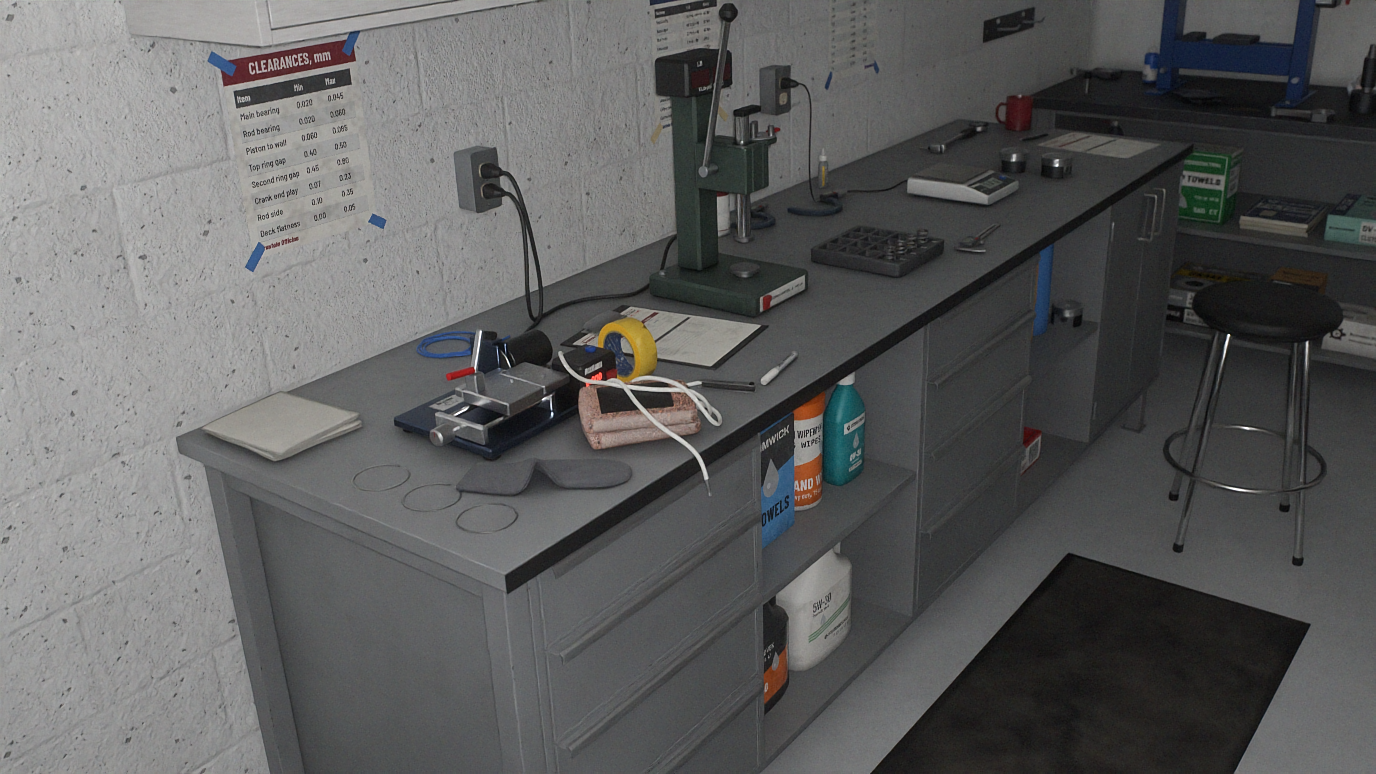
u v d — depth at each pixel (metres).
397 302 2.342
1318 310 3.036
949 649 2.943
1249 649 2.878
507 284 2.566
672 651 2.037
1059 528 3.433
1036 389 3.613
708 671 2.147
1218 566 3.227
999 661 2.873
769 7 3.091
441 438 1.876
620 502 1.772
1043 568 3.250
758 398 2.080
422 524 1.731
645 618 1.958
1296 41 4.072
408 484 1.841
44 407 1.841
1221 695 2.730
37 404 1.832
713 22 2.920
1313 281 4.127
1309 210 4.215
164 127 1.898
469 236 2.452
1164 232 3.731
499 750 1.896
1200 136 4.634
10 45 1.694
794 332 2.351
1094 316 3.431
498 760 1.907
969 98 4.094
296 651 2.181
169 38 1.874
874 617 2.814
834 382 2.197
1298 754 2.564
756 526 2.171
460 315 2.479
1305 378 3.071
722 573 2.114
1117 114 4.185
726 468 2.053
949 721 2.685
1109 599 3.087
